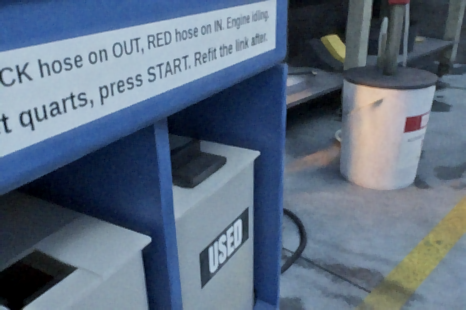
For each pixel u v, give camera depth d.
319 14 2.722
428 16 3.295
